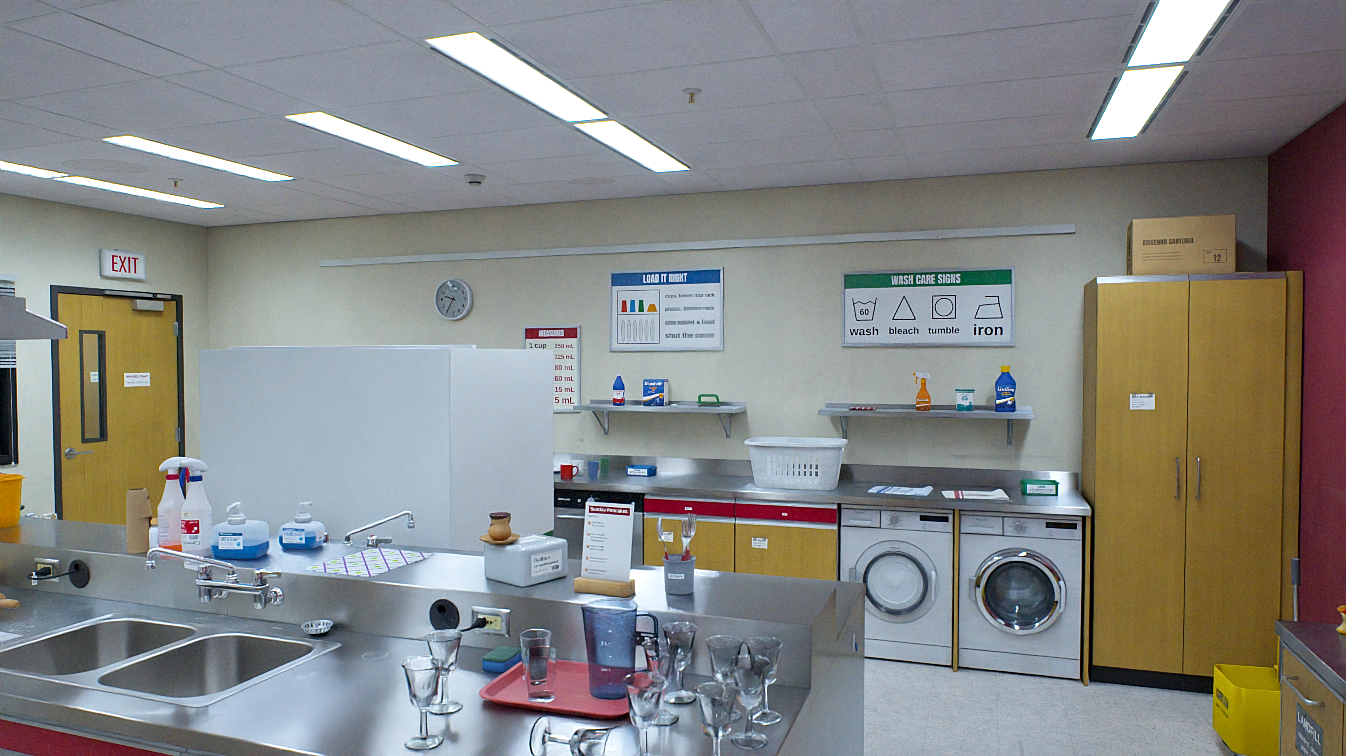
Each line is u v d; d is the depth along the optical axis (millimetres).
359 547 2813
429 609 2327
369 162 4784
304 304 6785
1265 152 4557
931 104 3710
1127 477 4359
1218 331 4210
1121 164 4853
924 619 4729
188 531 2644
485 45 3020
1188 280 4246
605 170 5011
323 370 3764
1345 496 3619
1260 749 3464
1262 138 4265
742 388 5638
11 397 5590
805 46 3018
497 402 3929
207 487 3987
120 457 6386
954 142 4365
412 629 2347
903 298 5279
